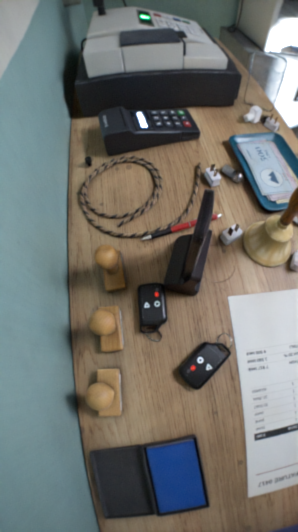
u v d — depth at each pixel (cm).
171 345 34.7
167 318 35.1
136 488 27.6
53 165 38.5
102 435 30.7
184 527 25.2
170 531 25.1
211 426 30.7
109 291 36.7
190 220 41.6
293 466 27.4
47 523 16.1
